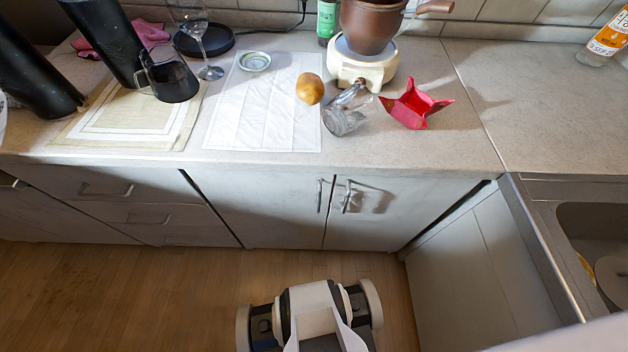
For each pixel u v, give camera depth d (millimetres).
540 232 443
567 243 436
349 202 705
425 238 949
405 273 1205
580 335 62
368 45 576
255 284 1152
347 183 593
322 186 628
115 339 1014
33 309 1062
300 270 1194
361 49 595
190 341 1020
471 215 676
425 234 951
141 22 765
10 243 1214
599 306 380
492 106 636
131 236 1021
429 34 825
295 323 480
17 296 1087
